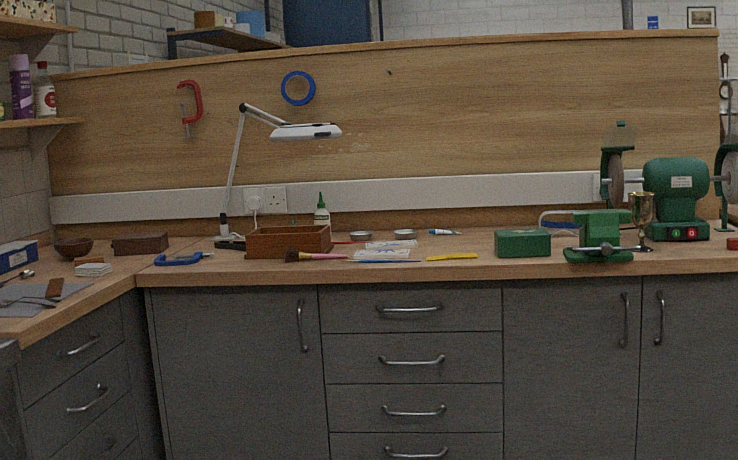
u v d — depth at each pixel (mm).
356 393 1997
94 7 2964
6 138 2366
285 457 2066
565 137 2321
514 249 1889
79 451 1728
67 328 1711
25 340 1472
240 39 4131
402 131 2397
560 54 2275
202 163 2519
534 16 11299
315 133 1931
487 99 2337
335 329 1972
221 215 2445
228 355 2034
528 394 1925
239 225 2539
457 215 2420
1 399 1384
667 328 1837
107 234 2623
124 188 2580
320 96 2416
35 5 2268
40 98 2369
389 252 2017
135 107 2518
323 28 5357
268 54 2407
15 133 2419
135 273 2004
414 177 2409
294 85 2422
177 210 2519
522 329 1895
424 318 1929
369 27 5253
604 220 1729
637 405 1897
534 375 1913
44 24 2257
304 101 2364
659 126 2268
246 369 2033
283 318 1988
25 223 2463
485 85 2330
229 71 2445
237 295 1996
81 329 1776
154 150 2536
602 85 2273
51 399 1623
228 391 2054
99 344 1863
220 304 2009
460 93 2346
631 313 1845
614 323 1856
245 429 2069
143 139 2535
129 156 2555
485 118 2349
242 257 2126
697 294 1809
